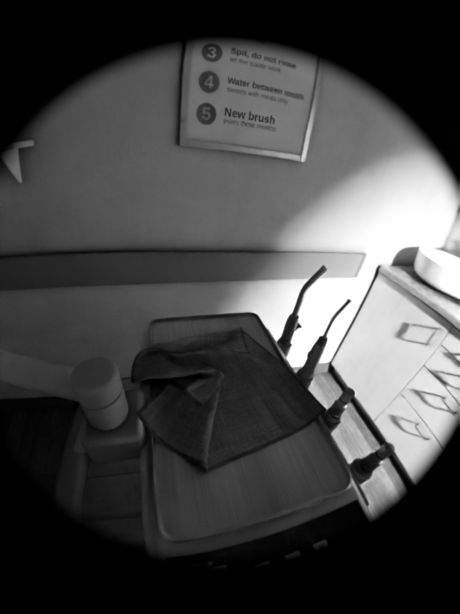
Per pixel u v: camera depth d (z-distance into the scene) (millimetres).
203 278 984
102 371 247
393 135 824
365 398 1357
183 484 256
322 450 304
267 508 241
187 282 978
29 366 249
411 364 1065
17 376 243
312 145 795
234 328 502
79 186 699
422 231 1172
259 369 410
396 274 1123
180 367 365
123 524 460
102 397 235
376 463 270
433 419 929
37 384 243
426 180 984
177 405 339
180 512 231
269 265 1027
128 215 793
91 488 527
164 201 796
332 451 301
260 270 1031
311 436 320
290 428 327
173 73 582
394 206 1033
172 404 341
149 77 574
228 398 360
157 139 681
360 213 1013
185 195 802
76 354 1085
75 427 675
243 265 995
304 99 690
